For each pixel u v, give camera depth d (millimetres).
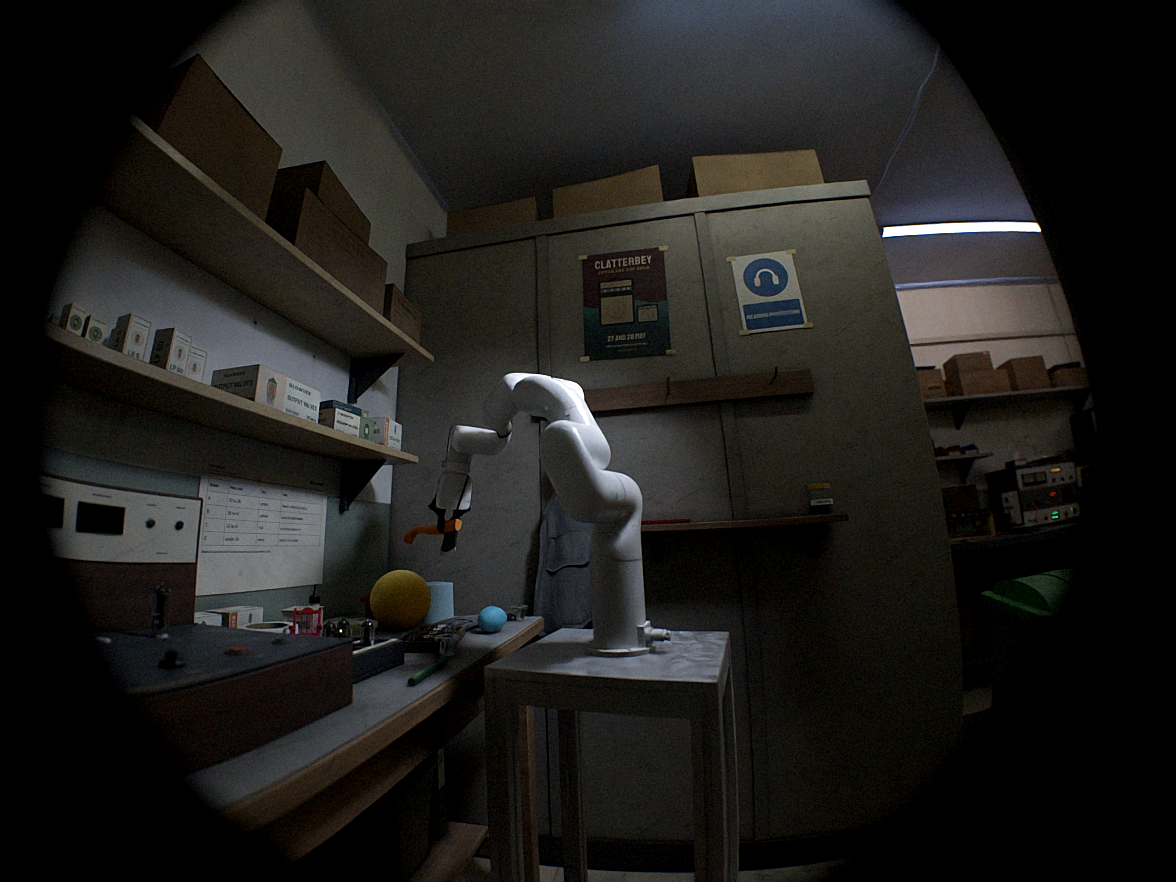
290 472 1175
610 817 1252
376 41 1466
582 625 1339
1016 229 2409
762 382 1455
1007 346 2950
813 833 1129
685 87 1718
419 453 1658
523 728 1138
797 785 1177
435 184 2200
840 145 1982
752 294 1556
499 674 698
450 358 1729
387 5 1341
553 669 686
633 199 1847
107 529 532
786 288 1538
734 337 1535
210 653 474
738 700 1271
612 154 2064
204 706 366
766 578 1339
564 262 1733
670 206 1692
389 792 1031
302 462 1226
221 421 897
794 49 1530
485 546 1528
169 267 860
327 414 1149
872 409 1391
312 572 1214
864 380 1417
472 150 2007
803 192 1603
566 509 789
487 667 708
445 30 1455
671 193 2325
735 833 758
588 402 1553
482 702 902
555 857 1237
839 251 1534
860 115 1806
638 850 1202
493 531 1535
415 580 1116
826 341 1471
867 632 1244
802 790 1171
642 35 1504
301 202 985
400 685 661
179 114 649
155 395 720
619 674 646
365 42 1464
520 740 1132
